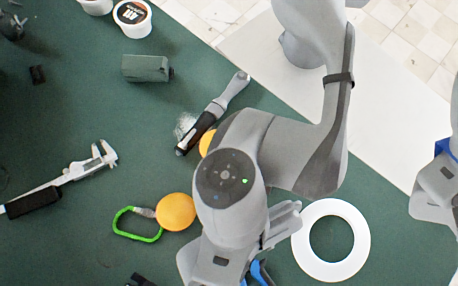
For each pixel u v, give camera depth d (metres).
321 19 0.625
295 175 0.582
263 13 1.428
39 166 0.938
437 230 1.068
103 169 0.963
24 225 0.883
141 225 0.930
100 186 0.947
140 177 0.973
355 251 0.985
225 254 0.600
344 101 0.613
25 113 0.980
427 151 1.333
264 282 0.912
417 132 1.355
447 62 2.329
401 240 1.038
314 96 1.332
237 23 2.151
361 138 1.304
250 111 0.616
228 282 0.589
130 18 1.074
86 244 0.892
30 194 0.891
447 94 2.235
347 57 0.627
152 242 0.914
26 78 1.016
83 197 0.930
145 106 1.047
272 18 1.427
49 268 0.860
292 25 0.639
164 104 1.060
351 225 1.021
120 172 0.968
